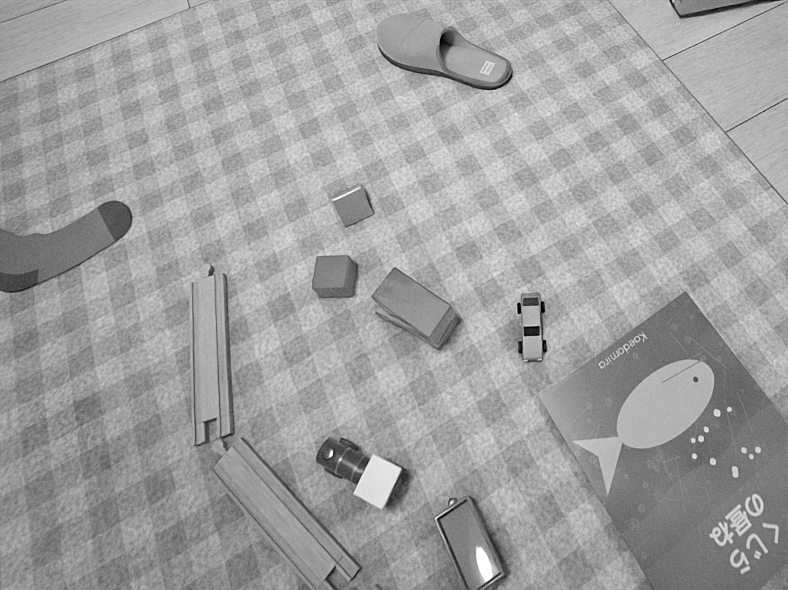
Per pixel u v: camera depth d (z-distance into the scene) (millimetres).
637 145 849
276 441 623
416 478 607
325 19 978
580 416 637
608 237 769
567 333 698
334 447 586
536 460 619
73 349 669
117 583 545
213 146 834
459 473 610
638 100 894
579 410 640
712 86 917
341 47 944
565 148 845
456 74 896
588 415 637
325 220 774
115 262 732
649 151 844
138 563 555
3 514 573
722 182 817
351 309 708
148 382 652
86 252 734
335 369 668
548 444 628
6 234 746
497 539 577
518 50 946
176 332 685
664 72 926
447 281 731
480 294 723
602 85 909
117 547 561
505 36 962
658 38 971
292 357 674
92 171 806
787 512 586
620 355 675
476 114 875
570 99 893
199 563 557
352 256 747
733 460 613
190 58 925
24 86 888
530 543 575
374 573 558
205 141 839
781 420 636
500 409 648
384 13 987
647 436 626
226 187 798
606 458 613
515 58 937
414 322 626
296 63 924
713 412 640
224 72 911
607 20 986
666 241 767
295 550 558
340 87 899
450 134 855
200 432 617
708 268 746
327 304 711
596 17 989
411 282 652
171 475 600
